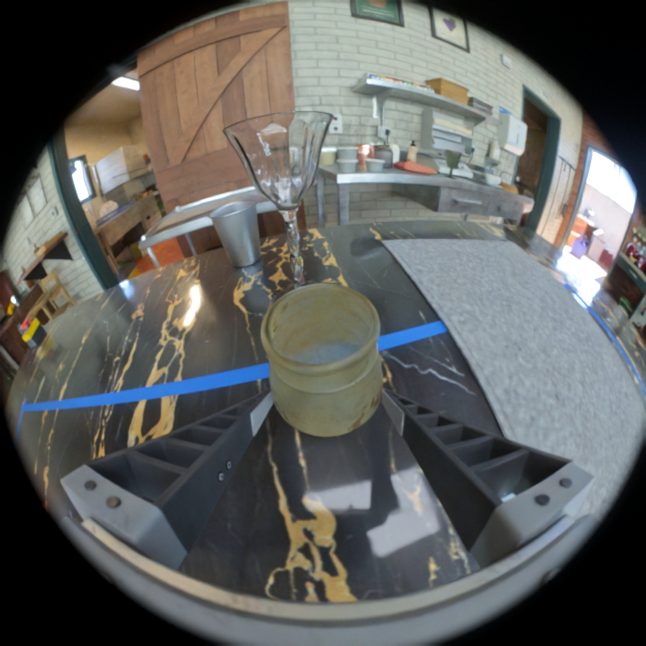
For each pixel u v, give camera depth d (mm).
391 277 305
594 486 62
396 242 377
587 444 99
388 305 264
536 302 255
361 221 1496
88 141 1048
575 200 1391
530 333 213
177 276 351
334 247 375
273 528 111
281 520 115
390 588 72
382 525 110
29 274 561
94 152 1303
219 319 261
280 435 163
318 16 328
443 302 259
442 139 1010
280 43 420
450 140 1019
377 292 282
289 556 95
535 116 1060
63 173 463
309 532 109
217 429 78
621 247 863
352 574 84
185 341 237
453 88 637
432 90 661
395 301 268
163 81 407
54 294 856
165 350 228
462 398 174
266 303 277
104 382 190
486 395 170
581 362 169
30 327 224
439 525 103
